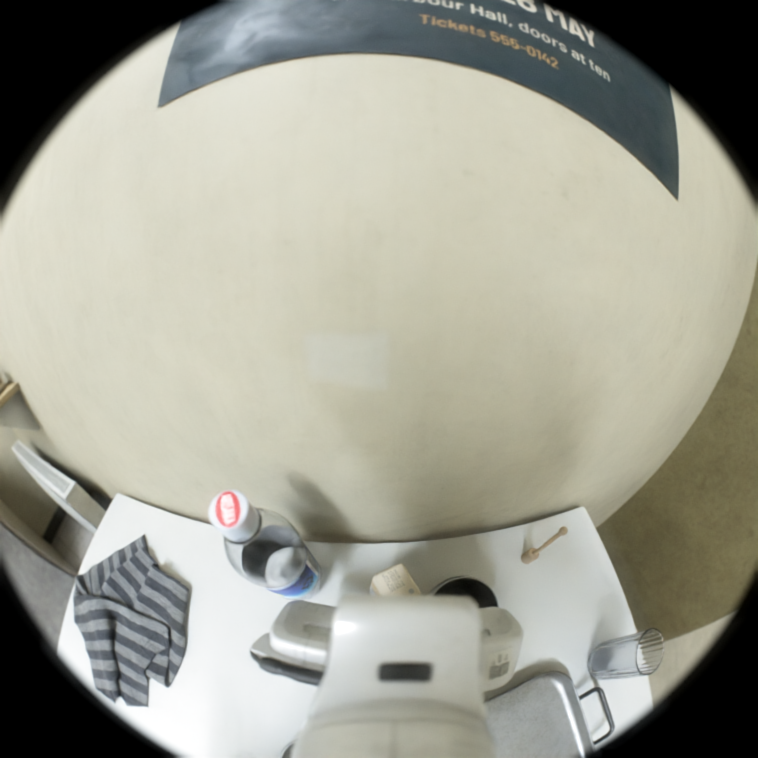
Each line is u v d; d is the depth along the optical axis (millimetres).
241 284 119
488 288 128
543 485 273
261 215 98
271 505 263
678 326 133
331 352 149
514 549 289
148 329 126
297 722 83
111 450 213
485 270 122
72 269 77
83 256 76
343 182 93
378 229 109
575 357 157
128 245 87
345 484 234
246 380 158
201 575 221
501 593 234
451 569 274
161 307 119
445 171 90
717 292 93
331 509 266
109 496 336
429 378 164
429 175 91
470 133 75
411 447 204
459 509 283
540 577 242
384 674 51
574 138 63
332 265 119
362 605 75
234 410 173
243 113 59
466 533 344
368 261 119
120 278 98
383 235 111
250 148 74
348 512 271
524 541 298
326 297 129
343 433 191
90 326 111
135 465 230
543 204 95
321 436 192
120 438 196
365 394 169
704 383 191
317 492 243
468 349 152
